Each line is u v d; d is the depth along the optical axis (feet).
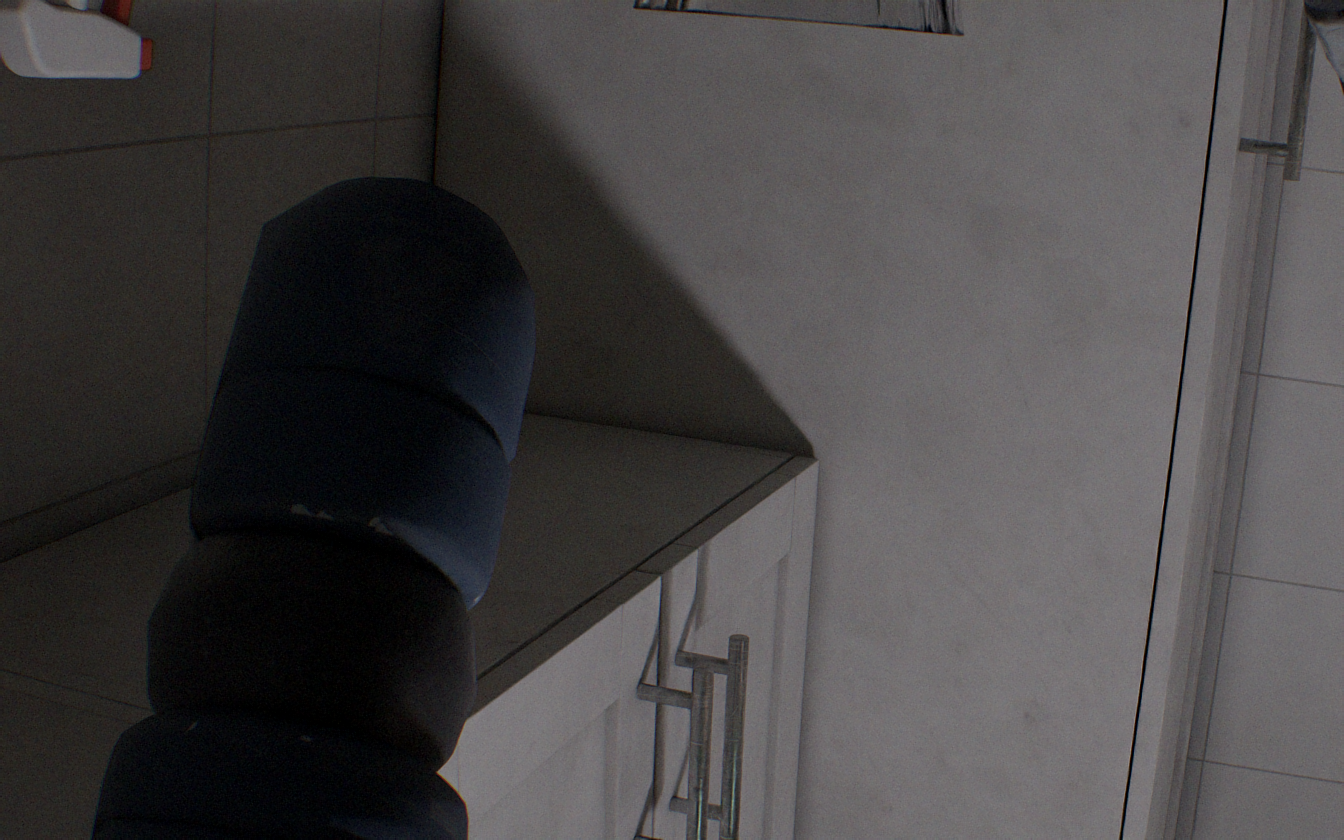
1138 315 3.952
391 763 0.272
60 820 2.001
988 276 4.001
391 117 3.985
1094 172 3.899
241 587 0.273
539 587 3.066
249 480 0.282
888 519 4.182
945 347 4.059
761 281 4.112
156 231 3.172
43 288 2.866
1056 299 3.981
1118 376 3.992
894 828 4.365
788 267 4.091
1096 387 4.008
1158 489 4.033
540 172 4.164
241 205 3.444
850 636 4.270
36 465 2.914
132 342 3.152
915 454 4.131
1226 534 5.565
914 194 3.992
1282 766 5.702
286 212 0.314
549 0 4.062
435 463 0.294
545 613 2.943
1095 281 3.954
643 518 3.537
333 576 0.277
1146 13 3.795
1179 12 3.780
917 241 4.015
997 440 4.084
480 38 4.118
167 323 3.255
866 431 4.143
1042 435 4.059
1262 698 5.663
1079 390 4.018
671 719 3.375
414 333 0.298
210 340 3.411
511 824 2.748
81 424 3.030
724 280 4.130
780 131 4.022
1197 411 3.979
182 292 3.289
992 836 4.315
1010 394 4.053
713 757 3.752
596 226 4.165
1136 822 4.235
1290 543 5.530
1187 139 3.841
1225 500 5.541
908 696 4.275
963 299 4.024
